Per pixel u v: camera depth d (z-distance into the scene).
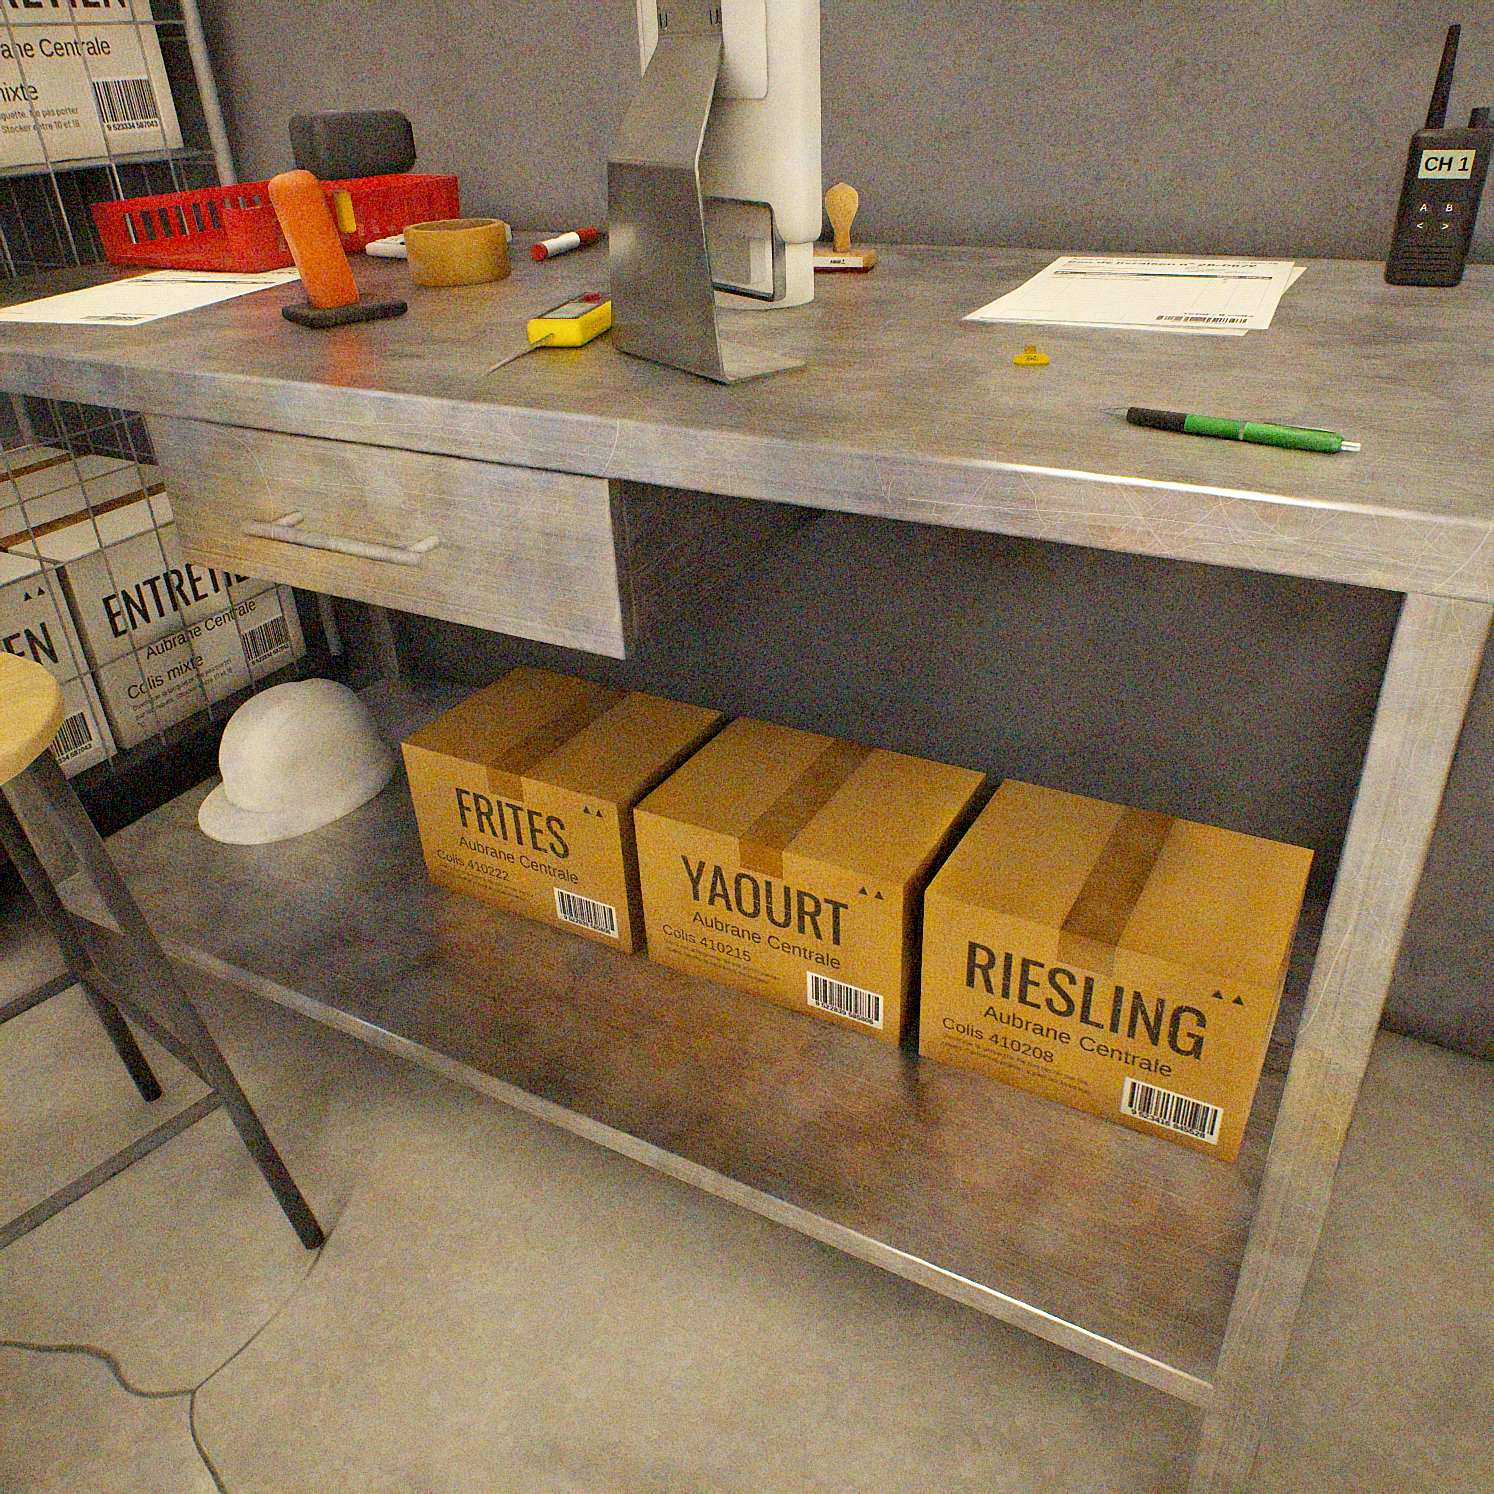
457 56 1.520
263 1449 1.104
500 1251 1.276
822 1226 1.057
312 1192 1.353
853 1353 1.161
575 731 1.407
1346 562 0.582
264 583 1.995
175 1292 1.250
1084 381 0.785
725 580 0.961
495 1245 1.282
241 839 1.594
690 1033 1.258
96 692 1.778
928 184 1.310
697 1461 1.079
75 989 1.668
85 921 1.582
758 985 1.290
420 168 1.623
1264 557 0.600
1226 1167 1.083
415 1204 1.332
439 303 1.128
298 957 1.391
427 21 1.519
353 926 1.436
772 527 1.010
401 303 1.083
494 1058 1.239
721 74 0.771
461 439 0.825
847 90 1.307
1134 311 0.955
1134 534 0.627
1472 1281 1.198
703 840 1.231
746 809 1.250
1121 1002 1.066
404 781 1.718
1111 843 1.171
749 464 0.722
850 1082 1.190
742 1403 1.123
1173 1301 0.972
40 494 1.960
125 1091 1.498
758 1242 1.272
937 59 1.250
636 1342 1.180
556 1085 1.203
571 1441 1.099
